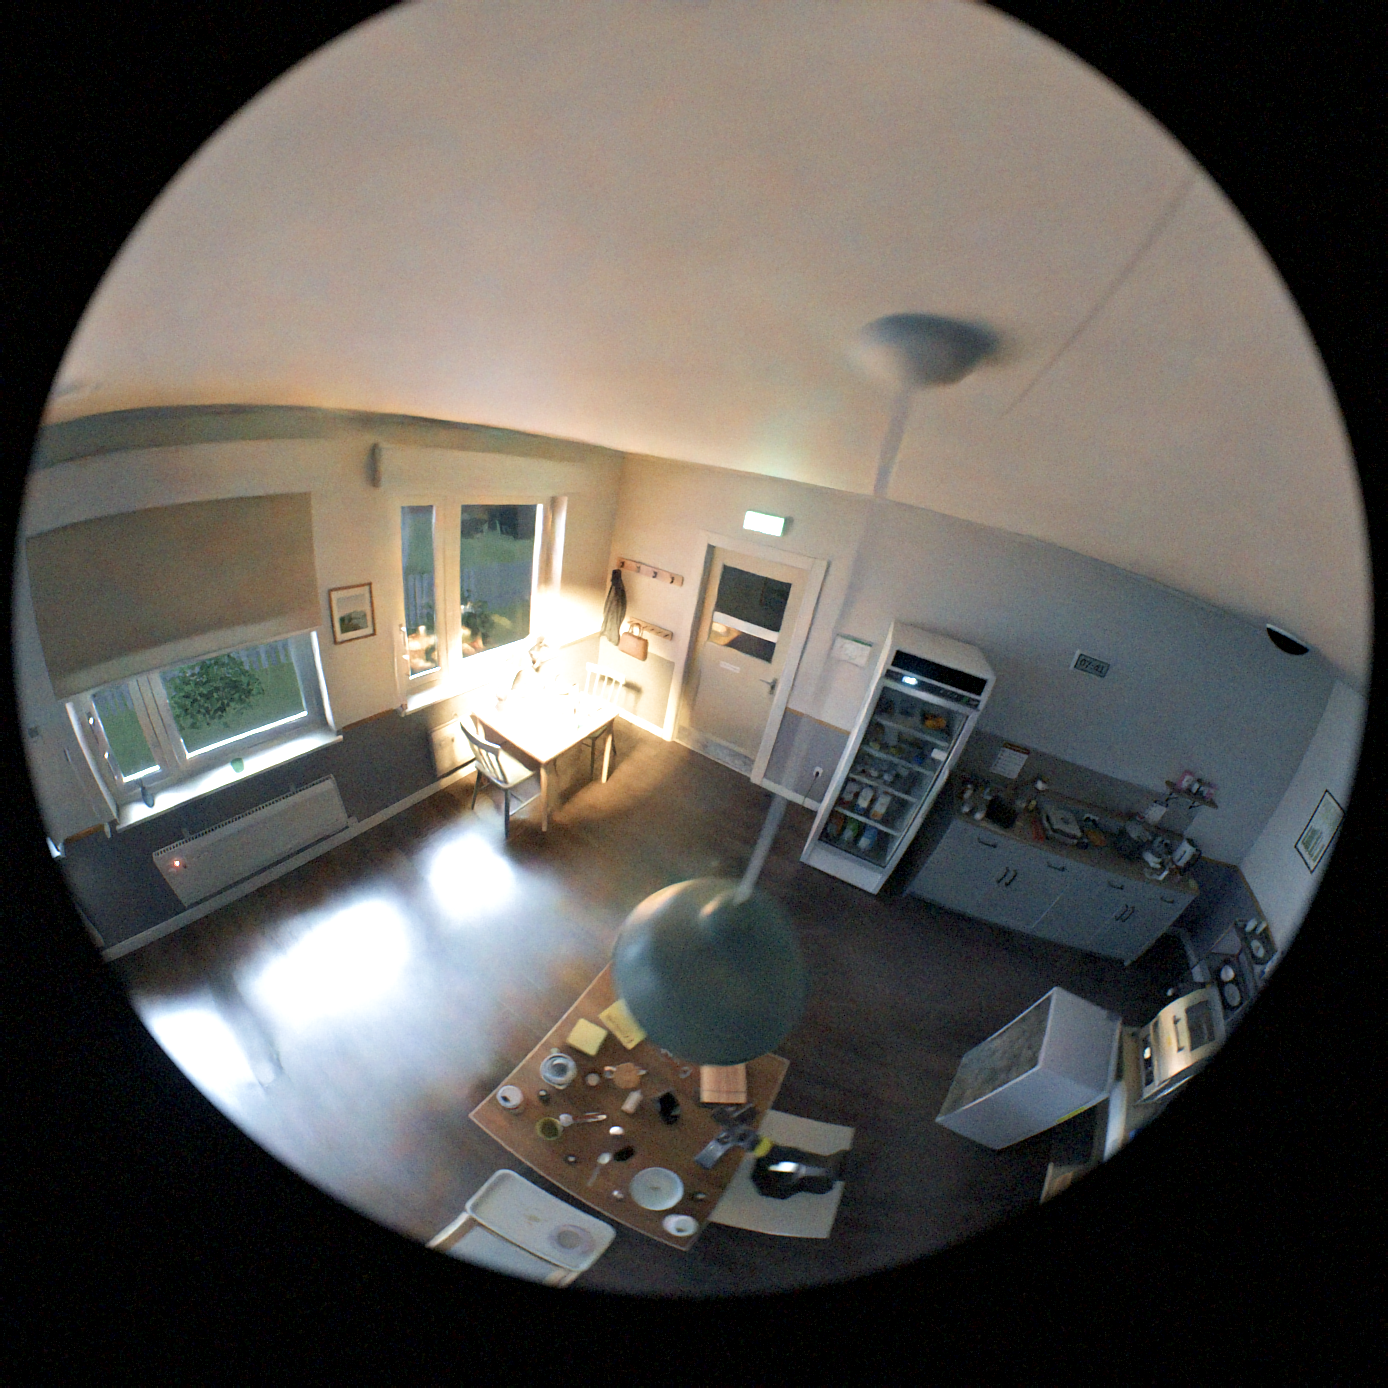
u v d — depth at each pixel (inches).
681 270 9.09
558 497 127.43
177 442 37.77
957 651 90.98
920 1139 40.78
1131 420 8.92
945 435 20.11
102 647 30.96
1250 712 60.42
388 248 7.71
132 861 33.76
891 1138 42.25
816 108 3.27
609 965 54.07
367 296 10.98
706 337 14.06
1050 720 93.82
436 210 6.27
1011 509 44.16
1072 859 76.61
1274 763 54.40
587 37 2.26
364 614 79.77
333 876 74.95
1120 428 9.90
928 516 100.46
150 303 5.44
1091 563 81.39
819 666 124.15
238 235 4.71
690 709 155.48
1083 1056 31.75
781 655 132.75
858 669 118.40
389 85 2.33
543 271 9.78
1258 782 58.09
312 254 7.07
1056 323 6.41
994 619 97.31
